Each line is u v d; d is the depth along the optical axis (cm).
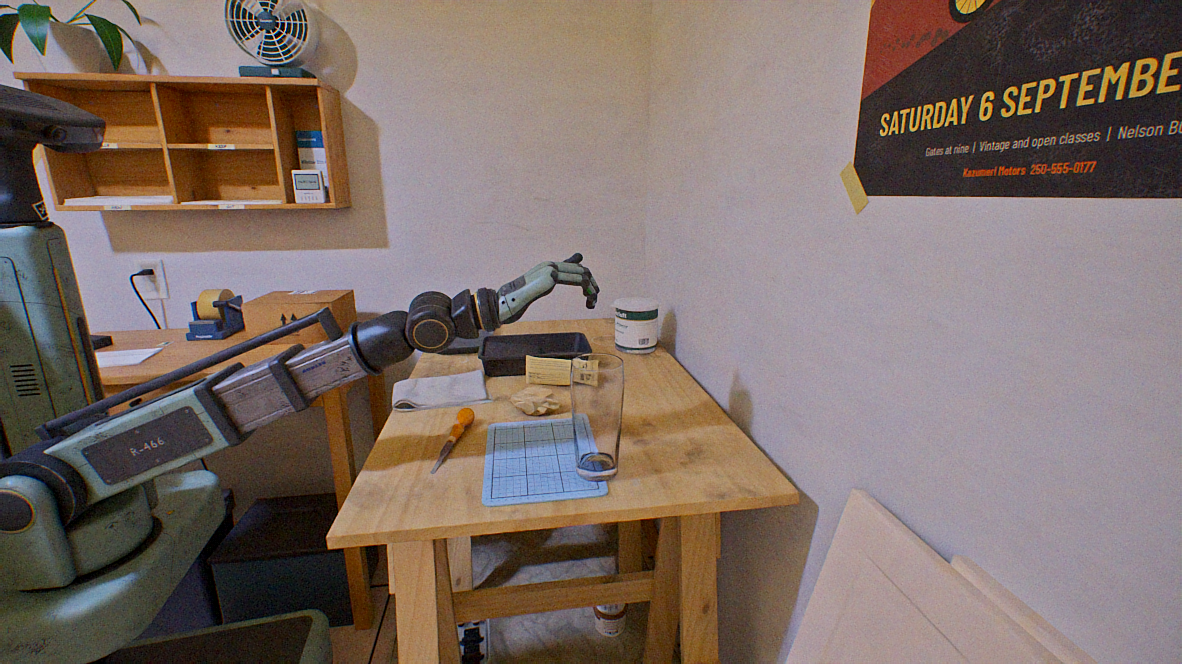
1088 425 37.7
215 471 159.5
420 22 137.7
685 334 126.5
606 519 67.1
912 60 52.6
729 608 105.5
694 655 88.4
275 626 105.1
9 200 73.7
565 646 129.5
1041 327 40.8
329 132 130.2
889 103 56.0
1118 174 35.2
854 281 63.0
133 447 66.7
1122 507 35.7
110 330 145.3
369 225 148.4
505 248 155.6
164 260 142.9
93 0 119.4
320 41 135.4
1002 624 41.1
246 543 130.5
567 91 147.2
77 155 129.9
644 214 159.2
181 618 131.4
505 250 155.7
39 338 77.5
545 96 146.7
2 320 75.8
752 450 81.7
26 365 77.8
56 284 78.4
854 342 63.4
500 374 112.9
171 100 126.3
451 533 64.3
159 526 79.0
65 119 74.8
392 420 92.5
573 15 142.6
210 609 132.3
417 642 81.7
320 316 69.1
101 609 65.4
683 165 123.5
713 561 88.2
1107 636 36.9
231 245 144.4
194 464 158.0
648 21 145.8
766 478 73.9
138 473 67.7
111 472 67.2
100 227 138.6
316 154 137.2
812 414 73.1
